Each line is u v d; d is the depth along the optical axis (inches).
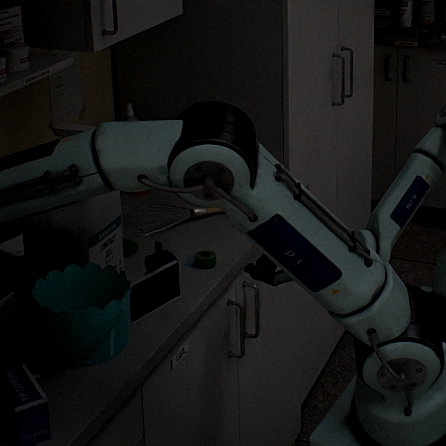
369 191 142.14
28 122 95.87
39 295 73.40
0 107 91.35
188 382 81.70
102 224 78.75
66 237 76.93
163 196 101.55
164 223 94.27
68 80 101.93
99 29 87.80
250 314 94.54
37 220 77.82
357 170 134.52
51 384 68.51
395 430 51.75
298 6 104.63
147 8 96.12
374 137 178.00
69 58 85.64
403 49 171.66
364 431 54.13
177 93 108.50
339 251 46.44
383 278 48.15
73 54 102.41
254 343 96.37
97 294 76.38
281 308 103.43
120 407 70.42
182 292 81.53
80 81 104.17
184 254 88.44
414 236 174.46
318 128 115.48
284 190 44.45
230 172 42.26
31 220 77.98
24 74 80.35
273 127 105.83
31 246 78.34
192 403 82.91
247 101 105.98
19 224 90.58
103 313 69.86
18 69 81.11
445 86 171.05
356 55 128.68
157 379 75.90
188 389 81.83
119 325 71.50
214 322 85.98
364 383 50.84
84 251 77.26
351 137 129.97
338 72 121.37
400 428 51.58
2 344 73.13
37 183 43.07
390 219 77.80
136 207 91.35
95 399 66.79
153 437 76.16
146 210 93.86
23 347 72.94
